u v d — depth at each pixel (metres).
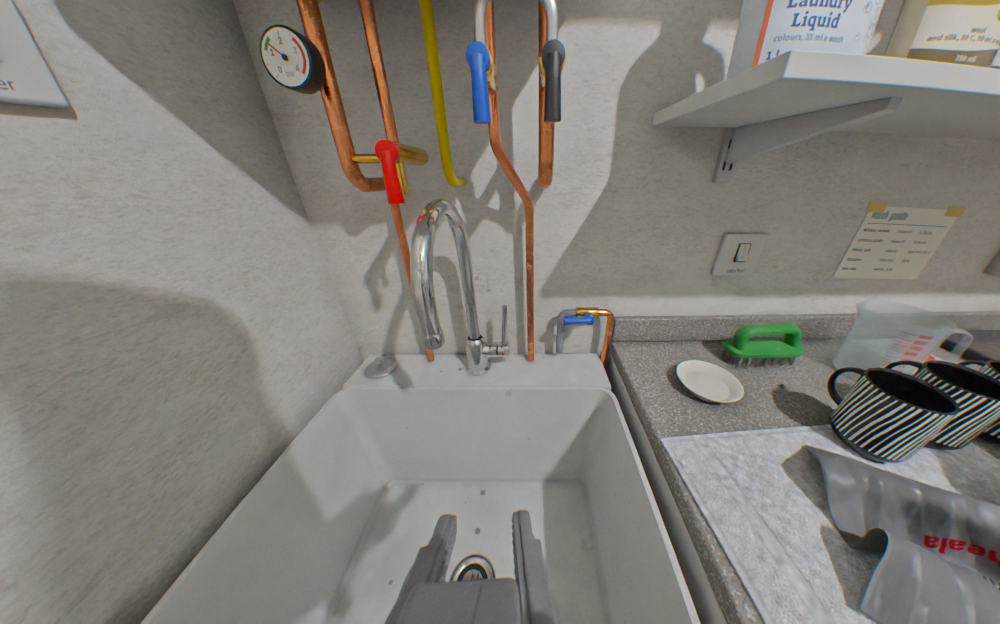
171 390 0.279
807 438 0.351
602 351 0.575
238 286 0.355
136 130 0.249
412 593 0.069
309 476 0.425
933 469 0.299
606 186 0.446
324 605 0.424
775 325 0.475
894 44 0.246
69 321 0.208
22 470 0.178
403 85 0.381
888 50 0.252
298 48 0.251
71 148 0.207
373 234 0.488
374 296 0.550
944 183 0.429
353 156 0.348
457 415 0.542
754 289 0.534
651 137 0.410
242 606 0.305
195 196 0.303
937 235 0.472
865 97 0.214
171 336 0.281
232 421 0.342
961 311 0.556
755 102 0.248
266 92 0.384
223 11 0.322
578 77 0.376
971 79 0.175
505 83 0.380
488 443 0.577
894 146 0.406
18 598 0.168
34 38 0.181
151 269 0.264
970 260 0.497
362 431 0.554
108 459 0.227
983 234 0.470
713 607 0.240
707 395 0.426
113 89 0.230
